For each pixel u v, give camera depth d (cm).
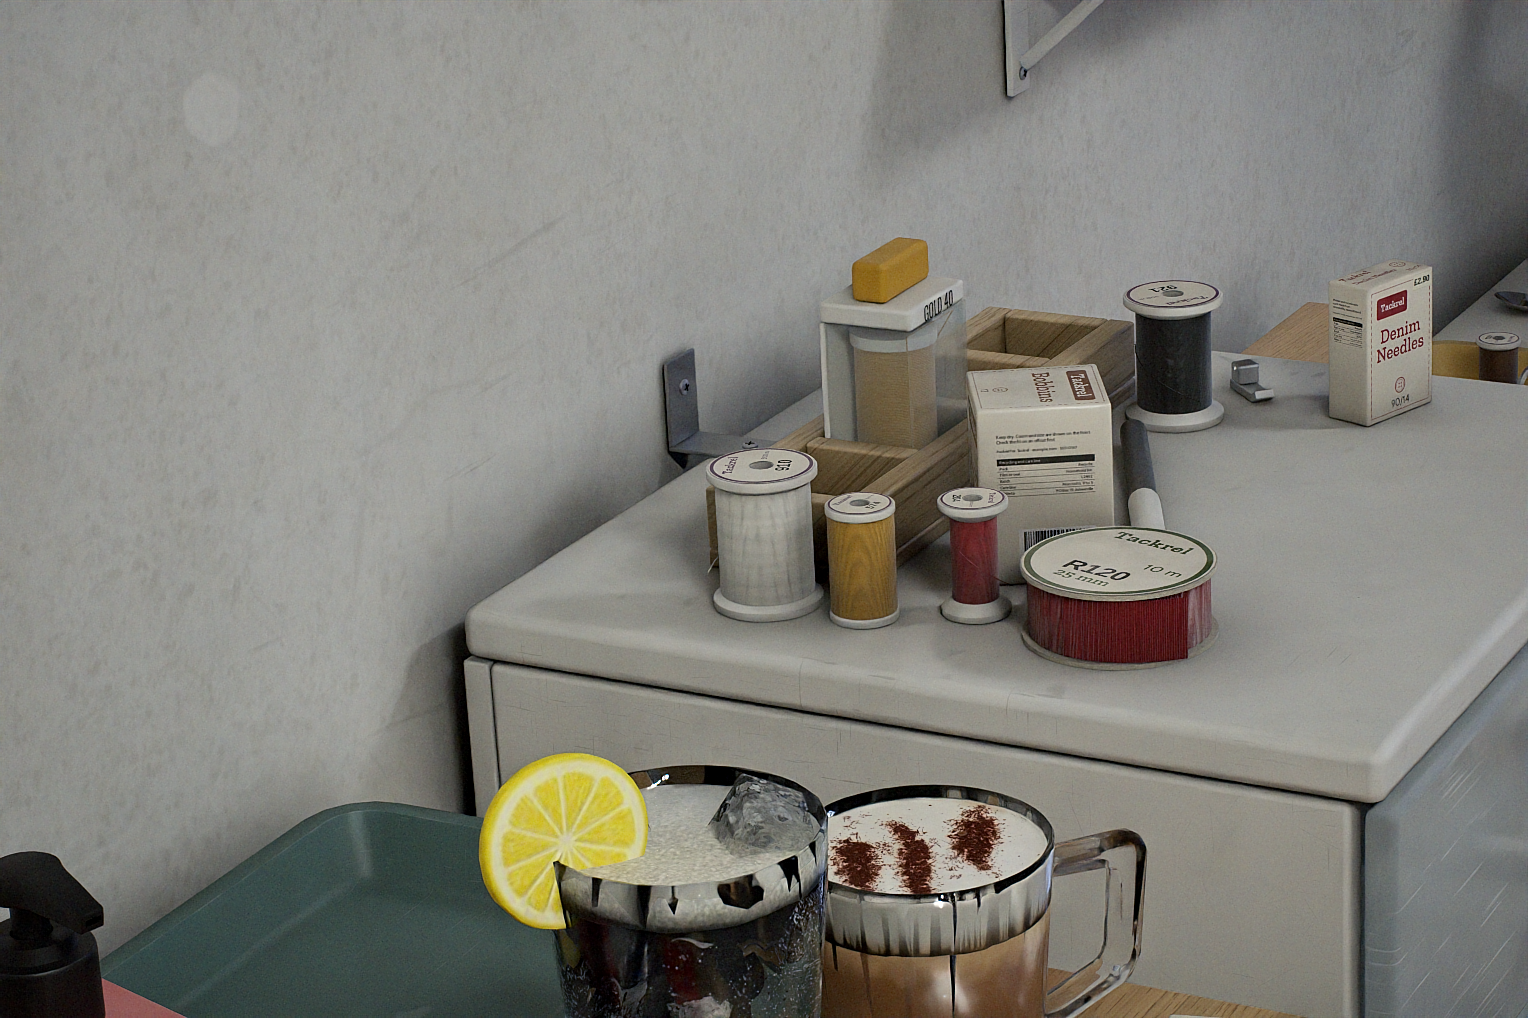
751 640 146.6
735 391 173.0
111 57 131.3
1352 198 240.3
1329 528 154.8
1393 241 248.0
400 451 149.8
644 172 163.6
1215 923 139.2
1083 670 142.1
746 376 173.7
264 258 140.4
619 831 111.3
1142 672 141.7
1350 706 137.7
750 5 169.9
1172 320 165.6
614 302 162.7
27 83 127.6
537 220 156.6
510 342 155.9
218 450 139.4
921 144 186.4
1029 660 143.3
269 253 140.7
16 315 128.5
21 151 127.7
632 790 111.5
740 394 173.5
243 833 143.6
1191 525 155.9
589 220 160.1
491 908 142.1
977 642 145.3
